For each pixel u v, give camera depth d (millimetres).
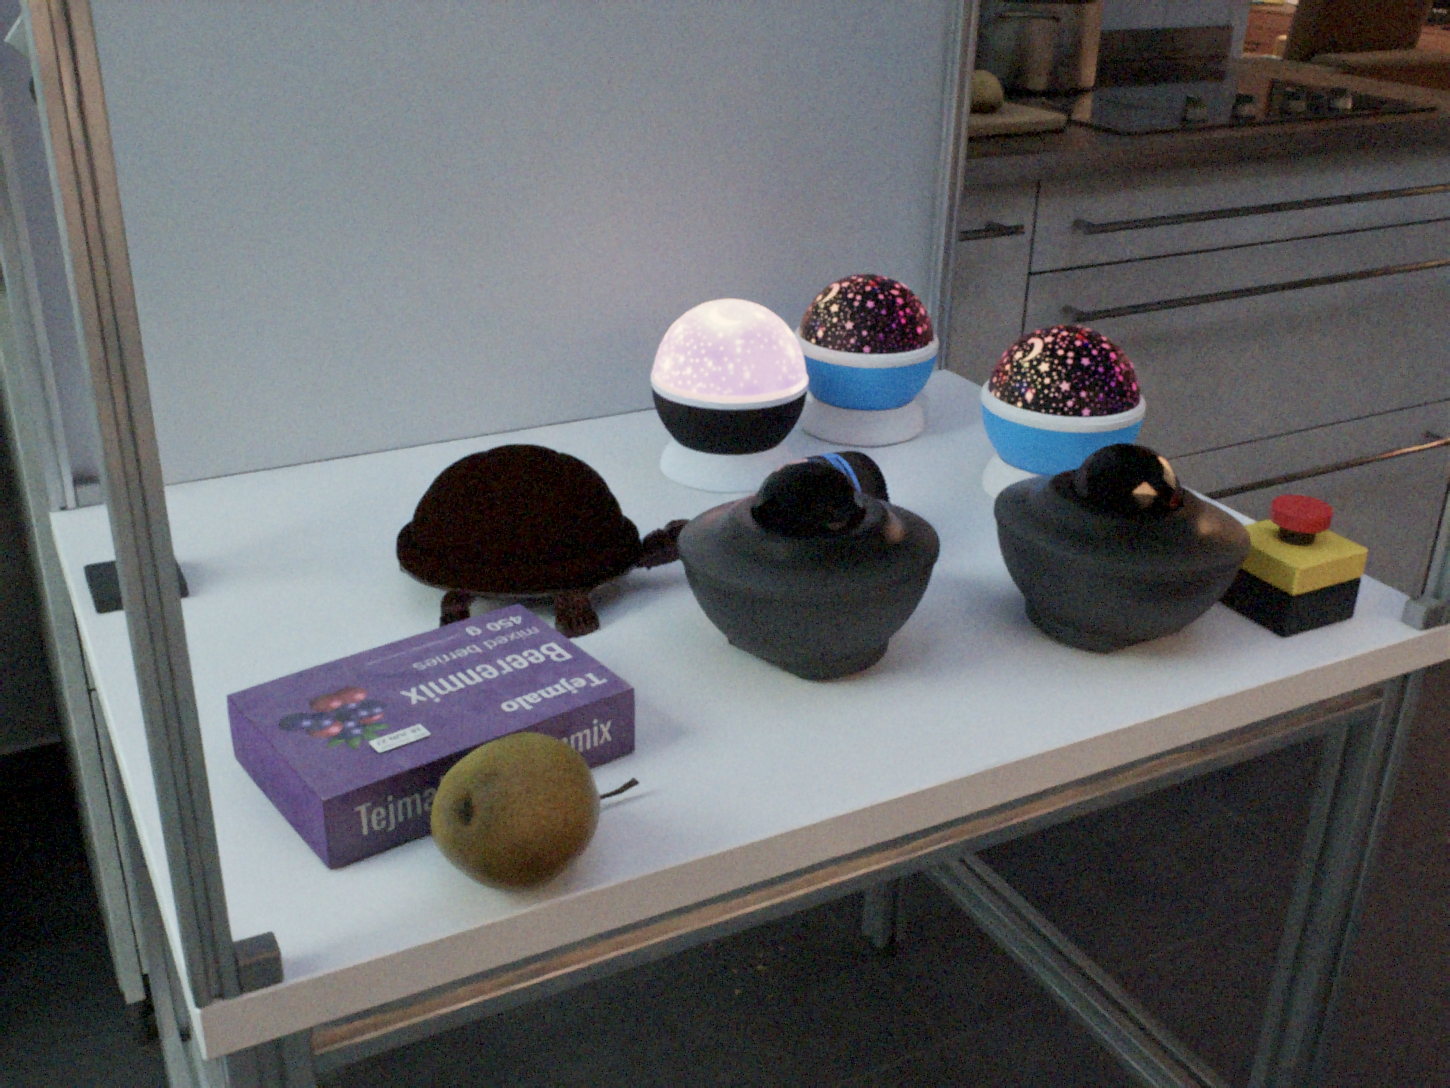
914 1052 1647
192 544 1098
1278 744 1001
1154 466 955
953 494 1218
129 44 1063
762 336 1176
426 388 1273
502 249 1258
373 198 1189
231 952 657
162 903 739
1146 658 974
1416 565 2434
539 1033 1660
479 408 1304
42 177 1070
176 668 594
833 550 896
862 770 847
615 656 960
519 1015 1685
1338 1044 1673
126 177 1096
